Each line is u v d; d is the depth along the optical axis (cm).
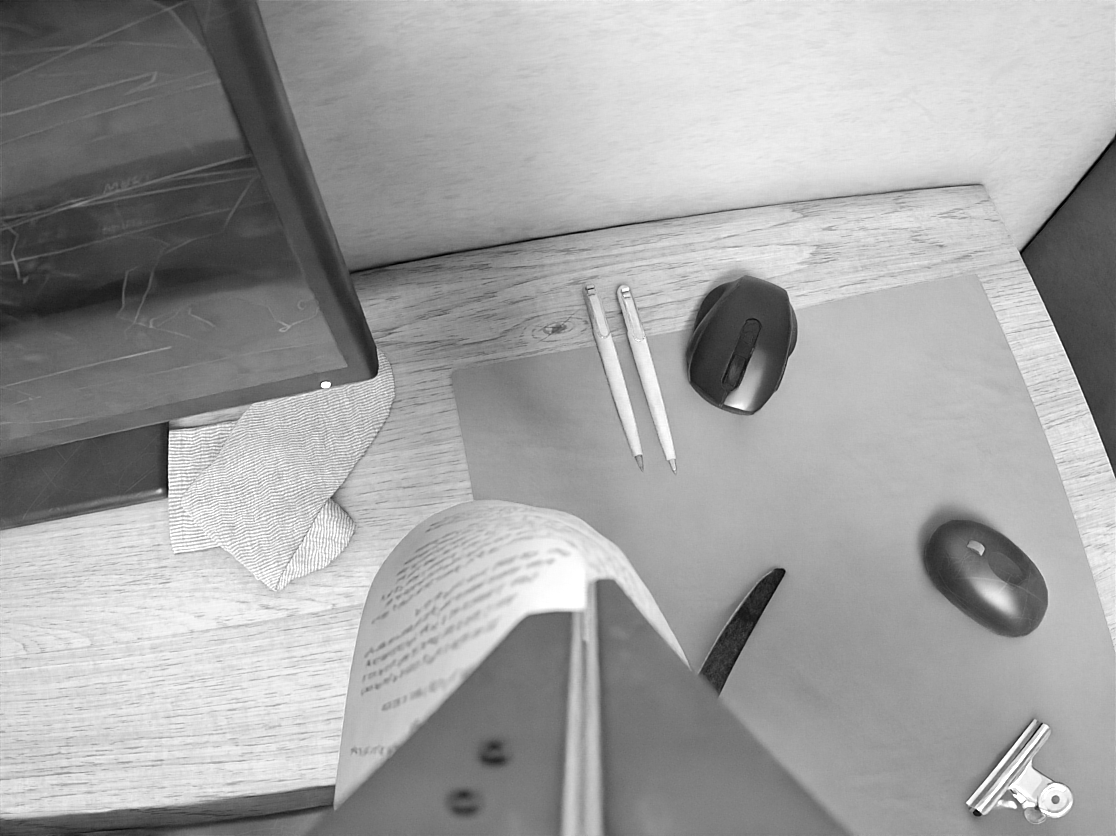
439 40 39.5
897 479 52.1
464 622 16.8
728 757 8.0
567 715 9.3
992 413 54.2
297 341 31.9
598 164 52.3
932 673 47.2
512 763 8.0
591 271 57.5
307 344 32.3
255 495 49.2
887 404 54.2
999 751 45.2
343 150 45.6
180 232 23.9
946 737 45.7
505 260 57.6
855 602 49.0
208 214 23.5
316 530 48.9
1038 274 74.3
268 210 24.2
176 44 17.3
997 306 57.8
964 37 45.4
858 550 50.2
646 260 58.0
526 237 58.5
